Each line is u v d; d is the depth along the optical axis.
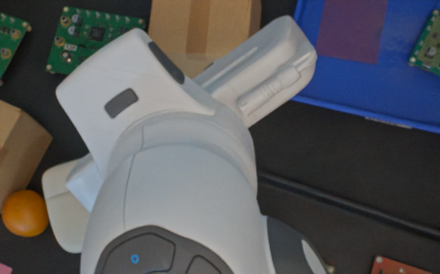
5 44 0.904
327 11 0.886
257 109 0.511
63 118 0.886
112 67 0.447
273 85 0.488
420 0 0.879
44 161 0.875
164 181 0.356
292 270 0.383
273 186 0.836
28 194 0.820
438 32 0.851
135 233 0.331
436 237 0.794
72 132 0.881
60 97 0.456
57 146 0.878
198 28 0.786
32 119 0.812
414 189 0.824
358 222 0.818
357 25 0.878
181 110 0.443
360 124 0.849
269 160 0.849
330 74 0.865
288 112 0.861
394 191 0.826
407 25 0.872
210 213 0.341
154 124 0.430
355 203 0.801
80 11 0.906
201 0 0.794
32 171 0.864
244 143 0.449
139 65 0.444
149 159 0.380
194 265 0.324
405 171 0.830
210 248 0.327
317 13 0.887
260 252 0.366
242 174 0.419
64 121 0.885
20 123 0.790
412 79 0.854
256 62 0.501
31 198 0.817
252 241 0.357
